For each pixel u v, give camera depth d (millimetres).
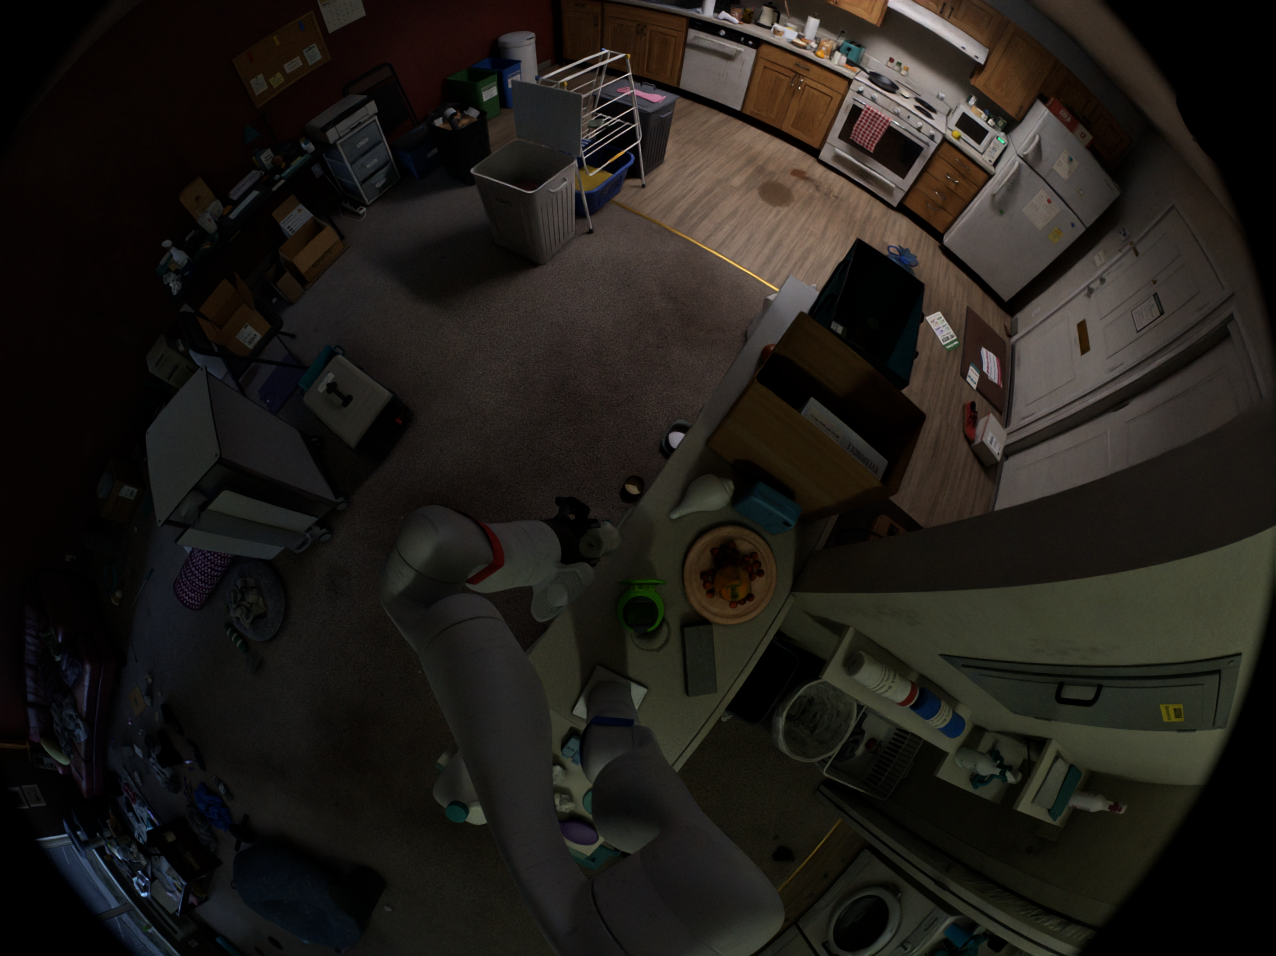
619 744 484
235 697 1476
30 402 698
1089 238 1263
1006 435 1858
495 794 173
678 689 800
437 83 2294
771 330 1035
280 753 1418
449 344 2034
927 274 2325
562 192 1825
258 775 1353
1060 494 266
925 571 458
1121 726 192
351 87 1737
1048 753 439
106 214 791
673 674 809
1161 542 108
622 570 866
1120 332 976
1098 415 1157
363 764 1457
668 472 925
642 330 2072
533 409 1944
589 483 1856
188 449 956
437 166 2450
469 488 1838
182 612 1572
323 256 2129
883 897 903
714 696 795
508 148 1788
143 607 1539
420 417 1924
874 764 1440
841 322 946
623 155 2178
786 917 1210
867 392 700
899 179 2217
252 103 1240
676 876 124
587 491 1847
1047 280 1834
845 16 1566
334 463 1852
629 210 2317
